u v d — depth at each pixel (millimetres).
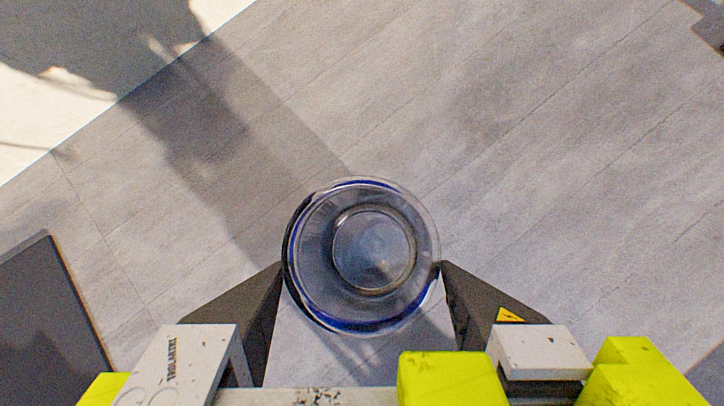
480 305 120
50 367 277
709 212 265
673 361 249
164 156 306
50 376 276
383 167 289
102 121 316
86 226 300
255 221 290
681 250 262
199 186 298
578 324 258
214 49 320
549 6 303
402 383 73
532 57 296
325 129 299
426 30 308
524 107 289
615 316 257
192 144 306
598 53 292
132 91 319
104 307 287
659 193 270
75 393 273
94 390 89
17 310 287
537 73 293
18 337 283
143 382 81
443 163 286
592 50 293
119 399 77
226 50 319
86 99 296
